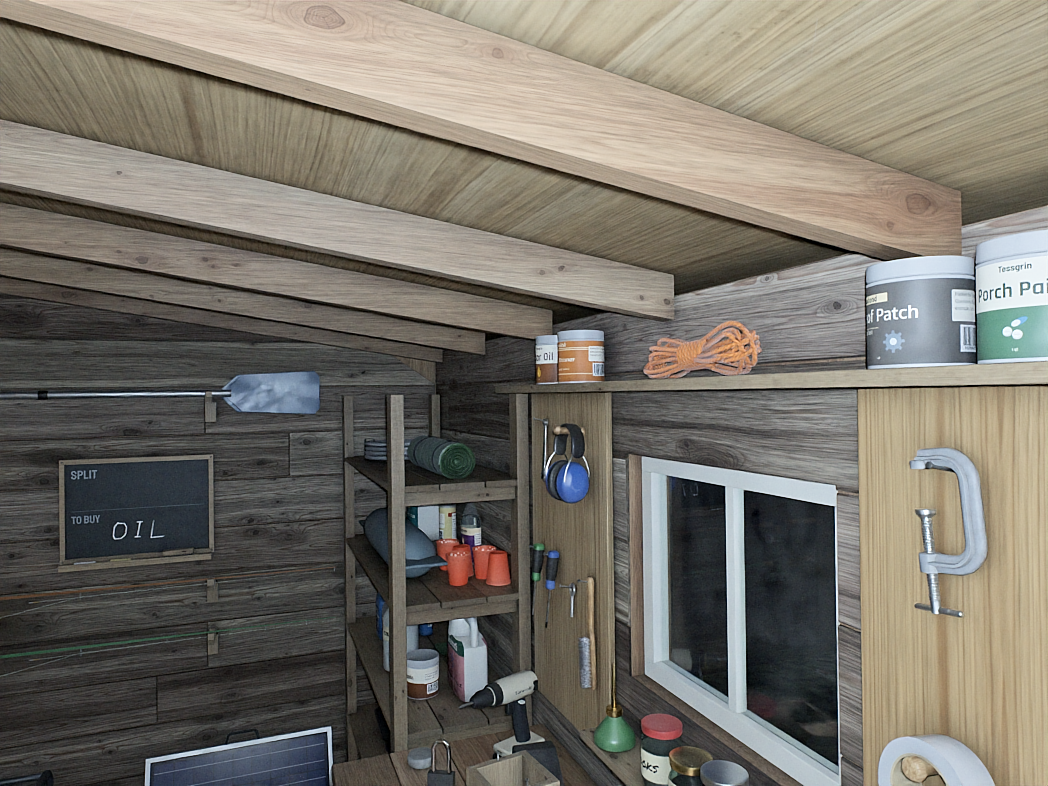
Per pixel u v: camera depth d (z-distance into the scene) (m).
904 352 0.766
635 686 1.544
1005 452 0.760
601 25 0.587
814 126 0.714
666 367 1.242
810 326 1.047
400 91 0.586
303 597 2.969
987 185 0.800
